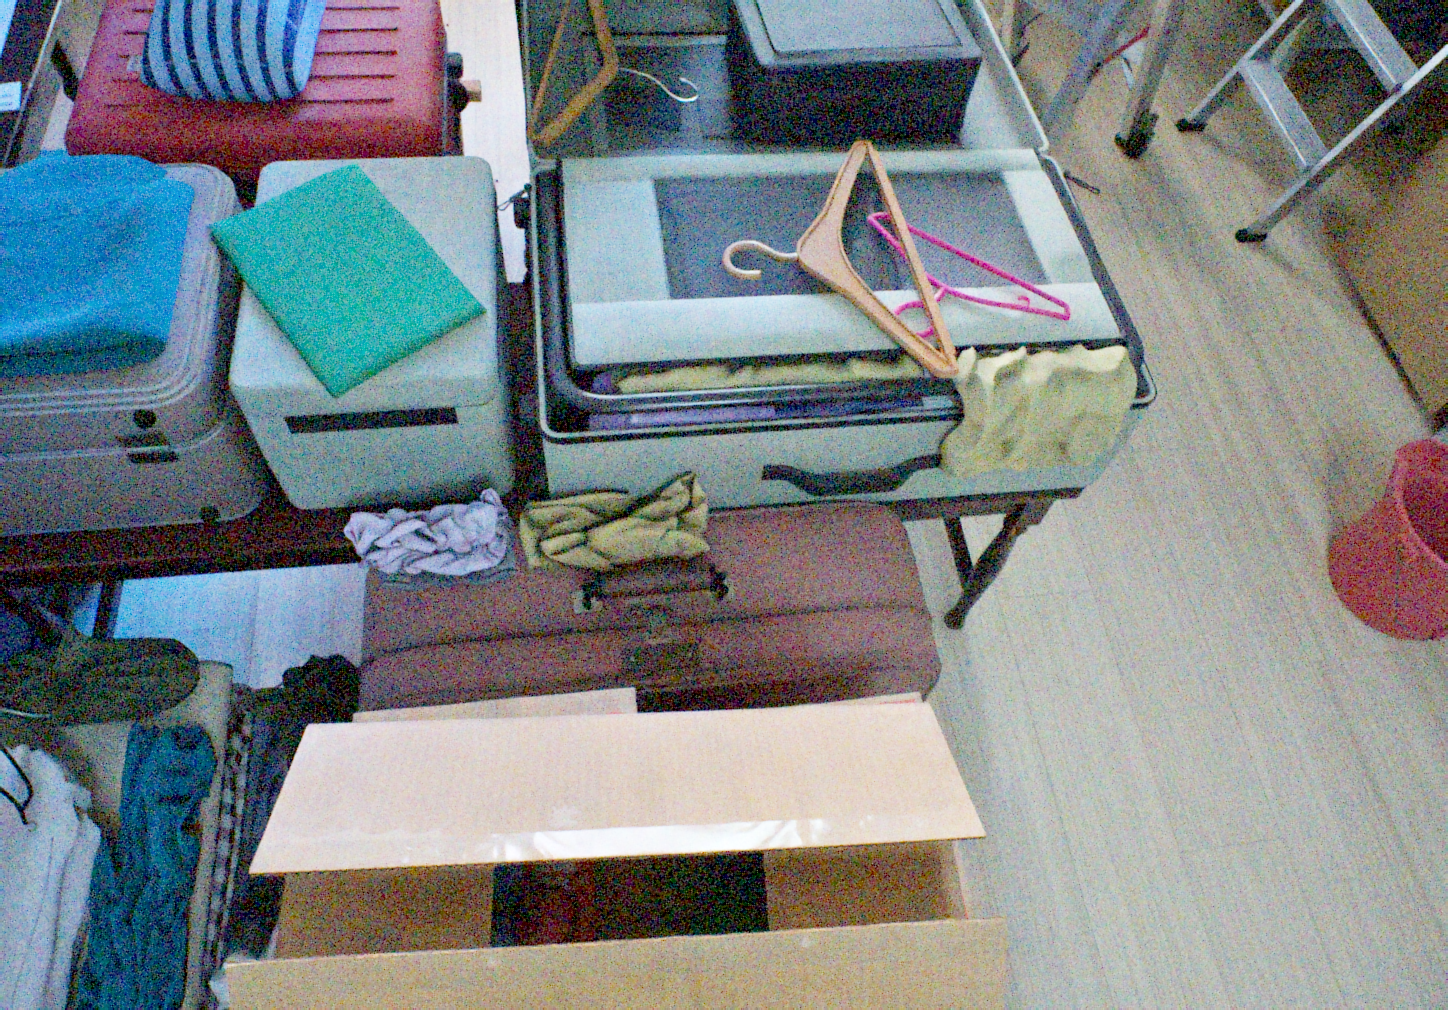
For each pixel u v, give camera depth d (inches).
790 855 30.53
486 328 46.21
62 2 63.04
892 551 51.16
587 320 46.94
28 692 47.01
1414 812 69.84
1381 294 90.59
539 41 64.24
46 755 47.62
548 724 31.59
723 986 25.82
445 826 27.67
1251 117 109.22
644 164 53.21
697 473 49.30
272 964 24.50
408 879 29.27
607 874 36.61
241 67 52.50
